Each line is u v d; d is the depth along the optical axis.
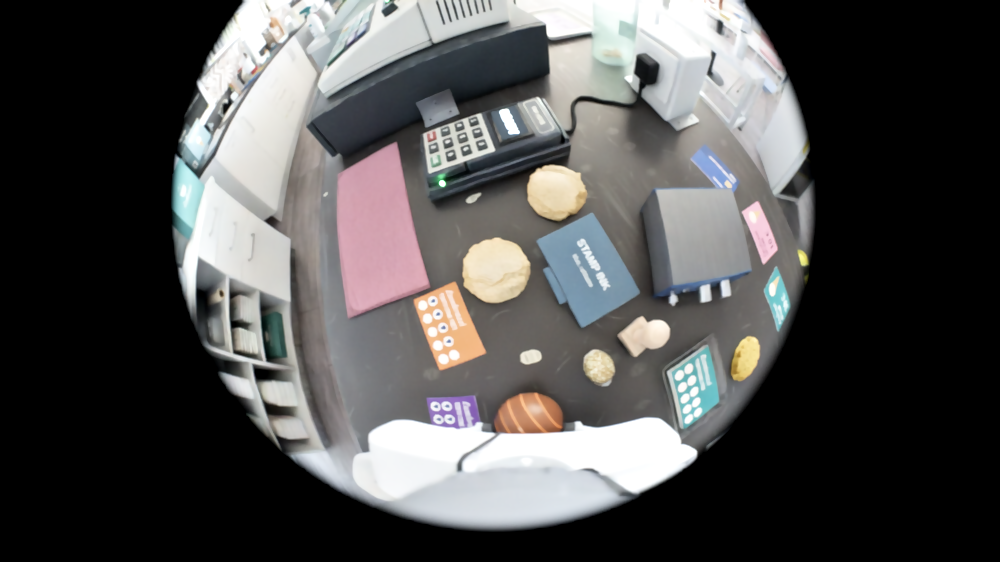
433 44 0.362
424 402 0.223
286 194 1.819
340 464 0.727
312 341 1.167
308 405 0.897
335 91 0.352
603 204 0.299
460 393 0.225
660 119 0.346
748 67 0.864
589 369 0.201
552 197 0.290
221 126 1.118
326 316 0.288
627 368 0.207
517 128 0.315
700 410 0.142
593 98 0.381
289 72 2.053
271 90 1.697
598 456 0.089
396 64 0.352
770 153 1.019
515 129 0.314
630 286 0.234
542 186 0.296
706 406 0.142
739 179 0.271
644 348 0.199
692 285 0.192
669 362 0.197
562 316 0.249
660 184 0.296
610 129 0.351
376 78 0.344
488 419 0.207
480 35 0.349
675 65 0.254
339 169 0.416
